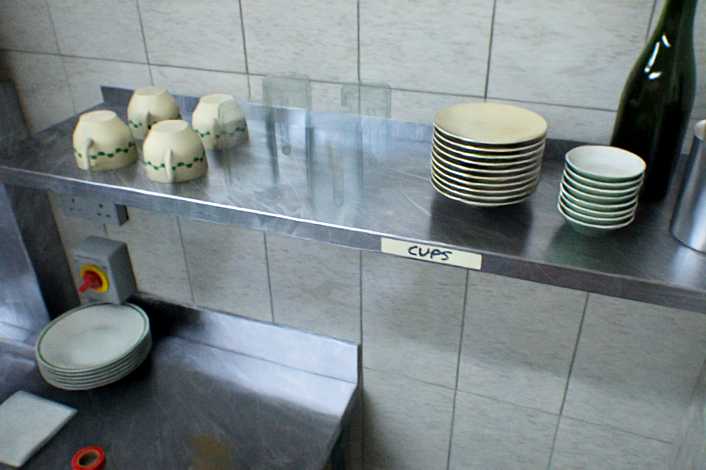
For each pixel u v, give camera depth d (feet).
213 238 4.081
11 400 4.091
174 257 4.307
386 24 2.963
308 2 3.046
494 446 4.122
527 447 4.020
